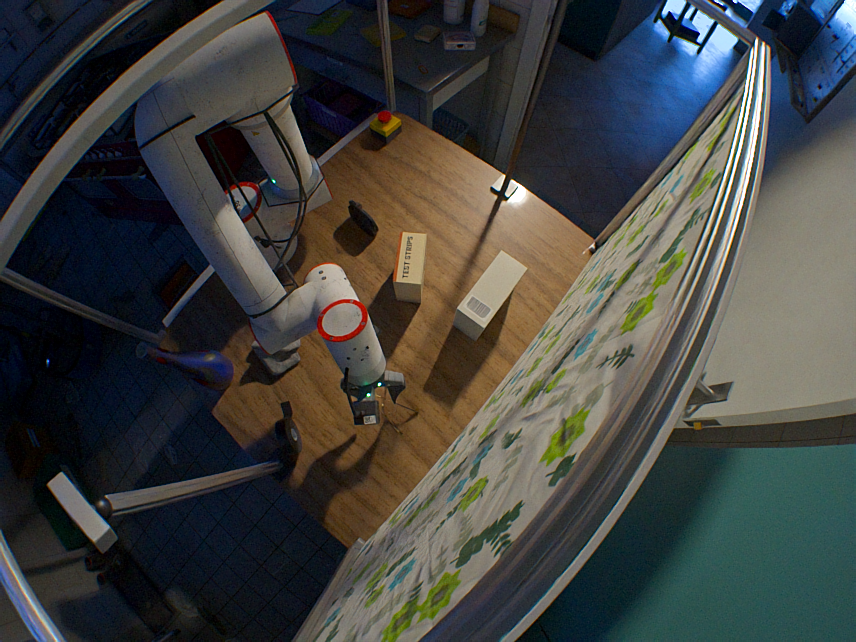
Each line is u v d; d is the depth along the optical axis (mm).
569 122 2076
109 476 1477
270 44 334
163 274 1792
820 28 854
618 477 132
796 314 456
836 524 138
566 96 2149
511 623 116
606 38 2040
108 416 1569
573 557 124
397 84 1046
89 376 1626
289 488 763
